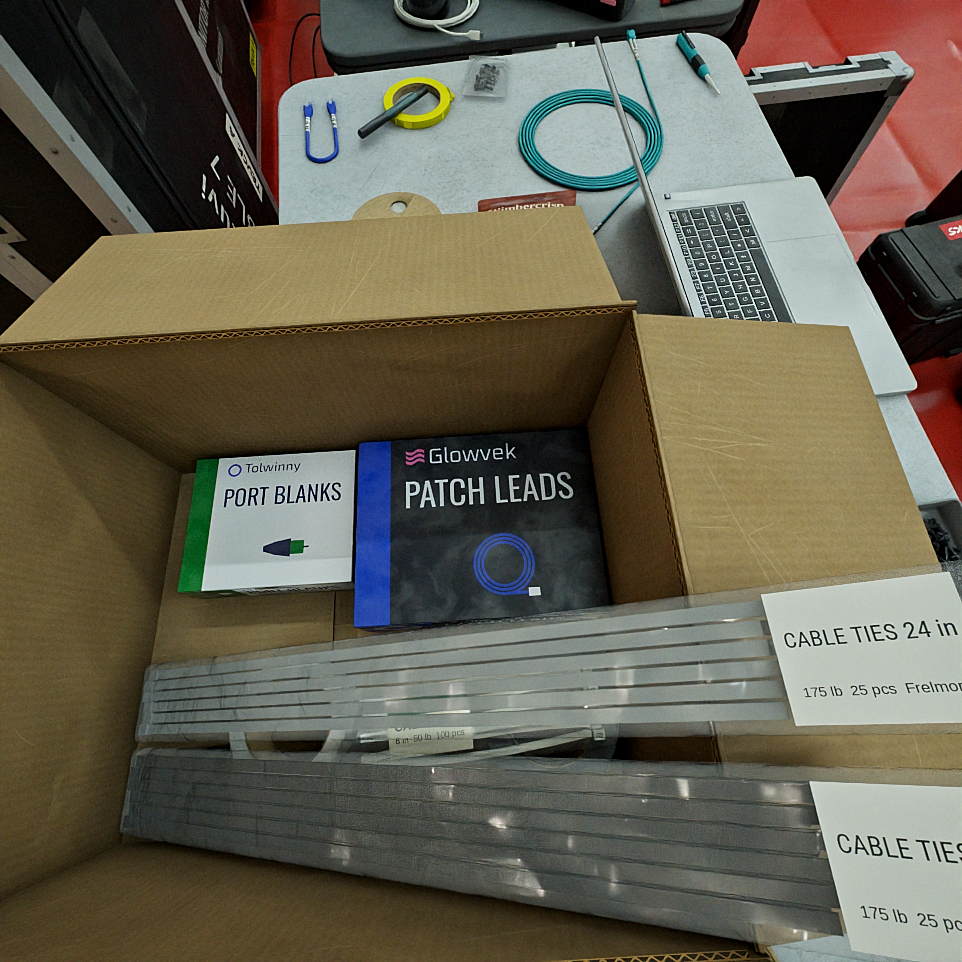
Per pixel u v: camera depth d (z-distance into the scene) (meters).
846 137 1.326
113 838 0.454
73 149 0.519
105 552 0.466
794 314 0.646
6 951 0.278
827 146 1.342
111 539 0.474
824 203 0.711
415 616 0.464
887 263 1.223
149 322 0.373
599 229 0.718
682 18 0.889
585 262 0.404
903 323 1.220
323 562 0.500
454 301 0.374
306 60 2.026
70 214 0.579
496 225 0.457
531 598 0.467
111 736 0.459
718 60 0.841
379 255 0.428
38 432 0.403
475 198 0.745
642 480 0.359
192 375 0.406
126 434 0.493
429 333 0.374
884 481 0.345
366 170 0.771
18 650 0.374
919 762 0.279
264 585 0.493
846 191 1.708
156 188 0.672
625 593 0.423
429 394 0.456
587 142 0.781
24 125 0.488
